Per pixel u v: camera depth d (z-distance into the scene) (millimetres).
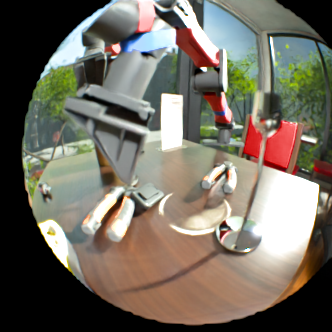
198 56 258
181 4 96
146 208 195
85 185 243
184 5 109
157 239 151
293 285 310
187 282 95
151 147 552
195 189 275
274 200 231
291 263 94
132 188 222
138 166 368
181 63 1044
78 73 142
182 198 244
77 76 145
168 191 263
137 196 199
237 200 239
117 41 93
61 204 160
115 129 128
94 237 127
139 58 117
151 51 120
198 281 97
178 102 506
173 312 52
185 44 206
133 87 132
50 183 205
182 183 296
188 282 95
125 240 140
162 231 166
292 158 639
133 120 199
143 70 129
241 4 950
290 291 255
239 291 78
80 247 100
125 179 156
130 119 197
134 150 144
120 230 129
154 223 179
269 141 759
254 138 848
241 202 233
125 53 111
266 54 1796
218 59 296
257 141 830
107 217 172
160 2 92
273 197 241
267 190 268
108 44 218
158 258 123
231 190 235
